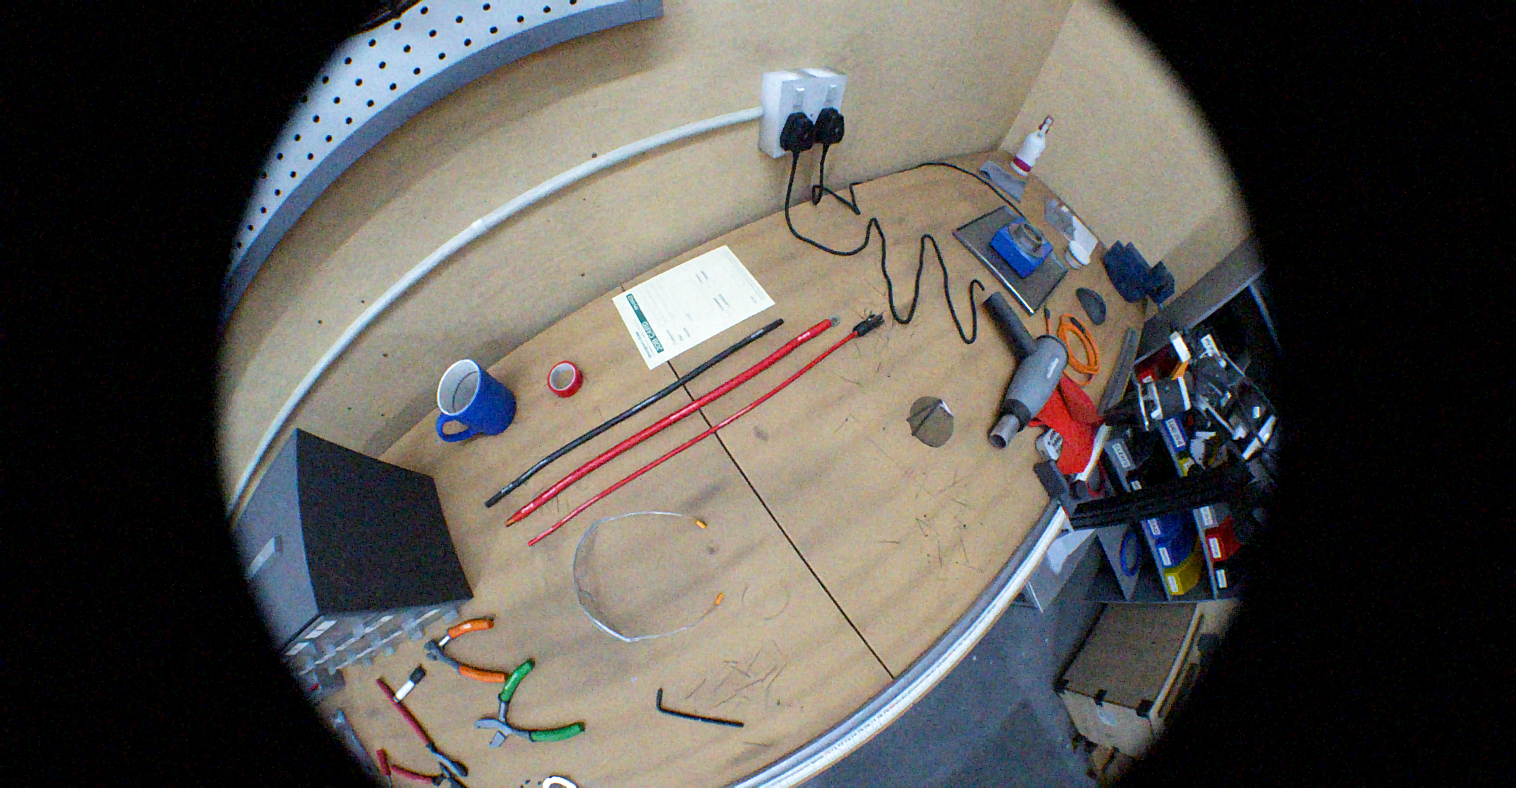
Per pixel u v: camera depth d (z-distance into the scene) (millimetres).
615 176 386
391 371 348
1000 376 490
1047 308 547
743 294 521
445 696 265
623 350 479
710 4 234
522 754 250
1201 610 443
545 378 459
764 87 372
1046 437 426
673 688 319
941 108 581
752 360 480
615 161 359
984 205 675
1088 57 383
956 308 536
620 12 186
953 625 347
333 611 121
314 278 175
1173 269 523
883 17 319
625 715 299
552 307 501
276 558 104
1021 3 303
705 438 437
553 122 273
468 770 214
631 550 381
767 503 410
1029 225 541
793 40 321
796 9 275
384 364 331
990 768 767
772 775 268
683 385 475
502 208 314
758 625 355
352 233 189
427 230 264
